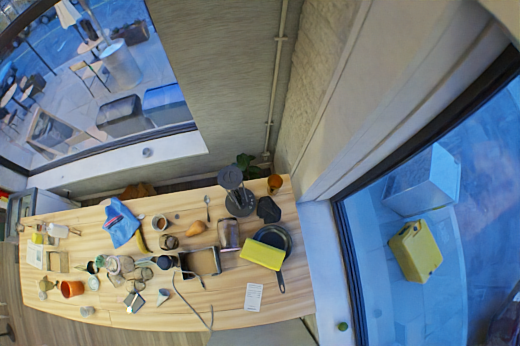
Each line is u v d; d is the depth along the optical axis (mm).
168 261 833
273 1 584
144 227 1007
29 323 1345
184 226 1017
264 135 1590
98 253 940
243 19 649
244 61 869
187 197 1068
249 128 1456
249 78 985
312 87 766
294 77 959
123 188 2024
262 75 979
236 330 1630
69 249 930
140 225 1010
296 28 719
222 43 747
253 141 1652
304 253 980
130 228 962
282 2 591
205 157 1762
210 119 1263
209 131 1392
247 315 872
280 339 1315
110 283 887
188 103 1072
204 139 1479
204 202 1061
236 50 798
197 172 2044
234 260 966
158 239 989
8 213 1157
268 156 1881
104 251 947
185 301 881
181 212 1041
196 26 637
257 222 1031
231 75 942
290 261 966
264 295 908
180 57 764
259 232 994
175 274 931
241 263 961
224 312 875
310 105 821
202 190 1083
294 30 729
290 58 889
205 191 1081
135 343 1559
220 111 1207
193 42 707
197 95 1029
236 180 661
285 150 1465
